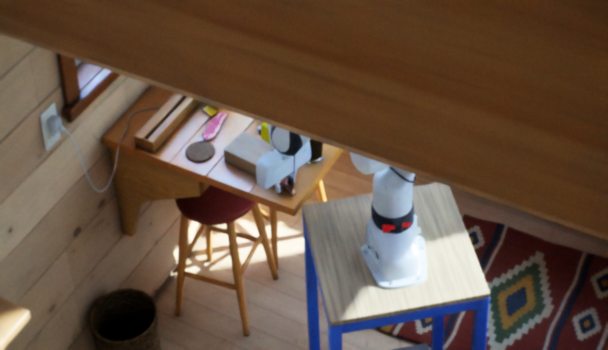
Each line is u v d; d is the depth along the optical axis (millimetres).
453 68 109
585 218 110
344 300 3143
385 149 119
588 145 105
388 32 111
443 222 3353
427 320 4157
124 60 132
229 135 3718
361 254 3268
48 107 3455
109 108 3750
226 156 3609
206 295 4303
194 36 124
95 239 3862
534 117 107
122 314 4012
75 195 3695
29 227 3512
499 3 103
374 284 3182
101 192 3827
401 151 118
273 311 4230
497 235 4460
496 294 4235
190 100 3802
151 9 126
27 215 3489
